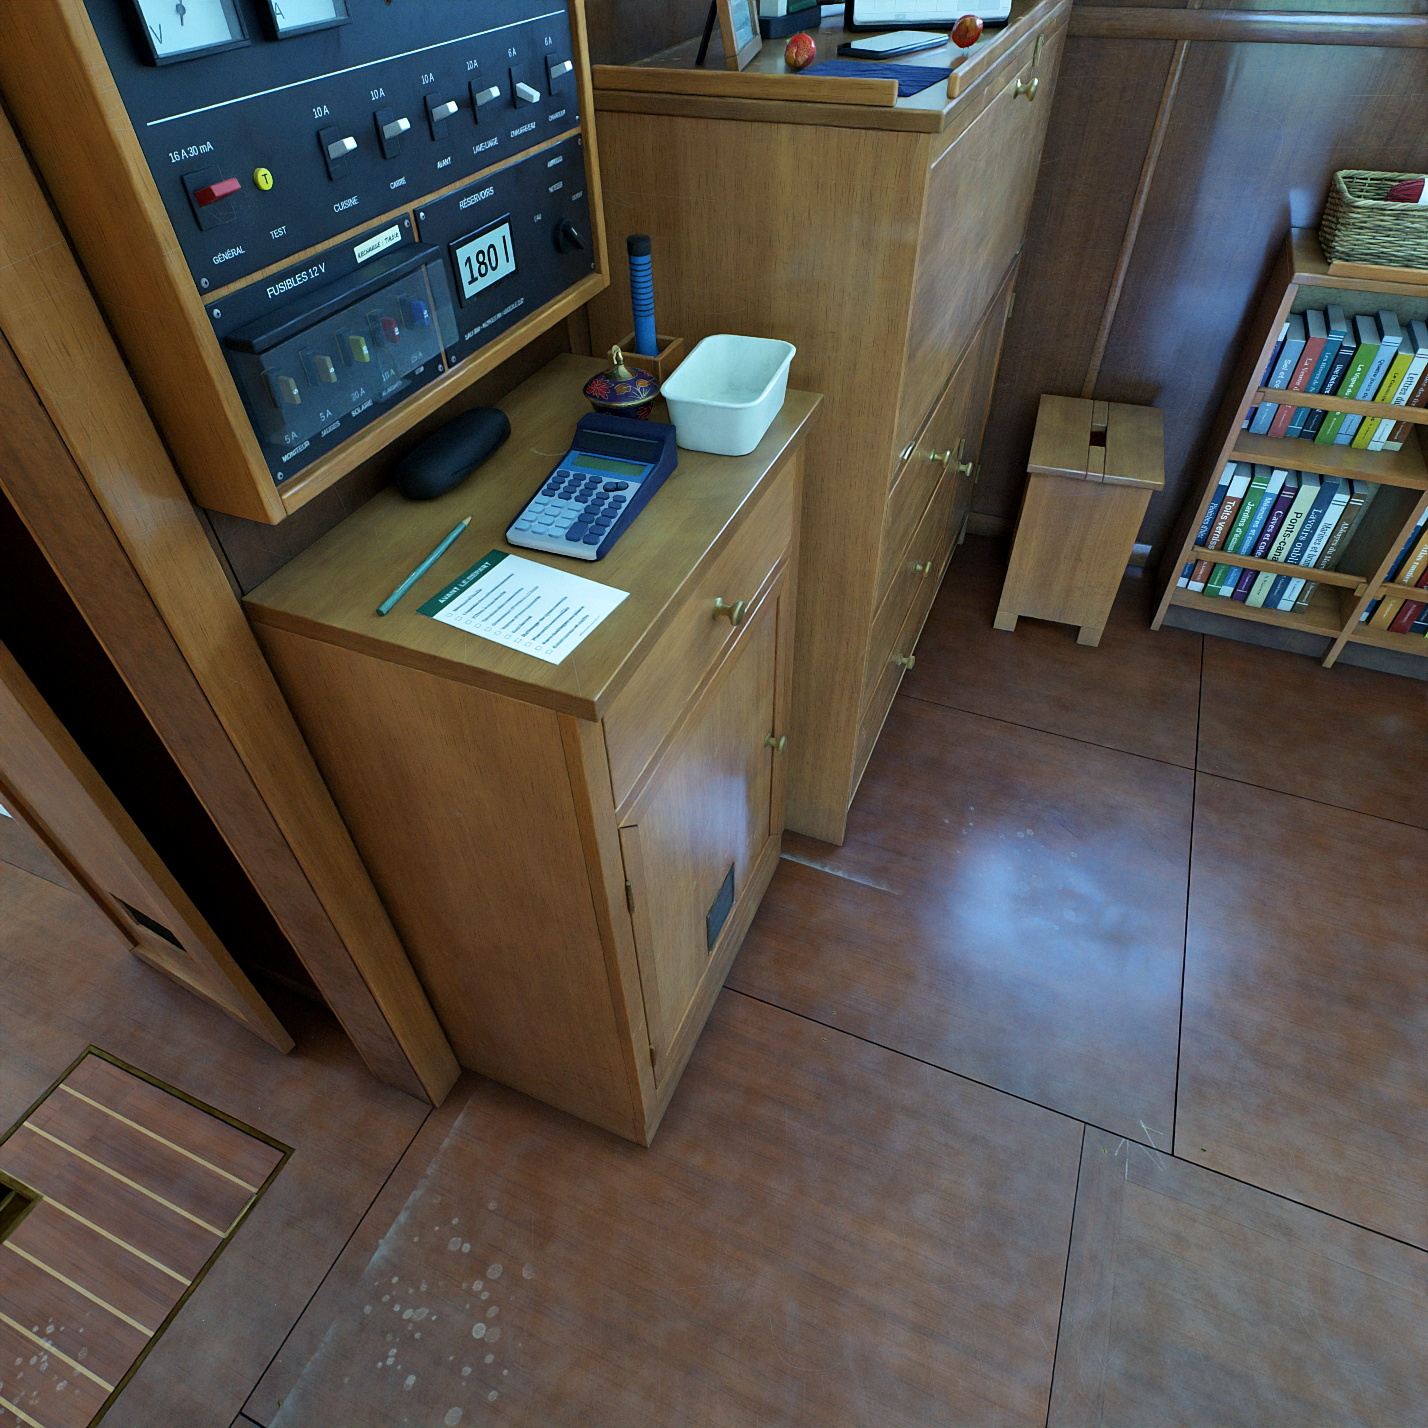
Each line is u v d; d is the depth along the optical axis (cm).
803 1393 110.3
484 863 93.0
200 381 62.5
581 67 90.9
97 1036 145.8
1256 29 159.0
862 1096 136.1
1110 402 202.3
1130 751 185.6
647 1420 108.7
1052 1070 138.3
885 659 159.2
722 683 104.1
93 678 101.5
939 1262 120.1
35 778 110.5
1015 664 205.8
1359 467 175.6
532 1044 122.2
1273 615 200.9
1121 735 188.9
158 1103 137.8
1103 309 197.4
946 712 195.0
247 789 87.2
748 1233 123.1
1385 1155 128.4
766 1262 120.5
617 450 90.0
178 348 61.2
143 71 53.2
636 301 99.5
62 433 60.9
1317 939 153.4
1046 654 208.0
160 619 72.2
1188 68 166.3
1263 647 208.0
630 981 101.2
